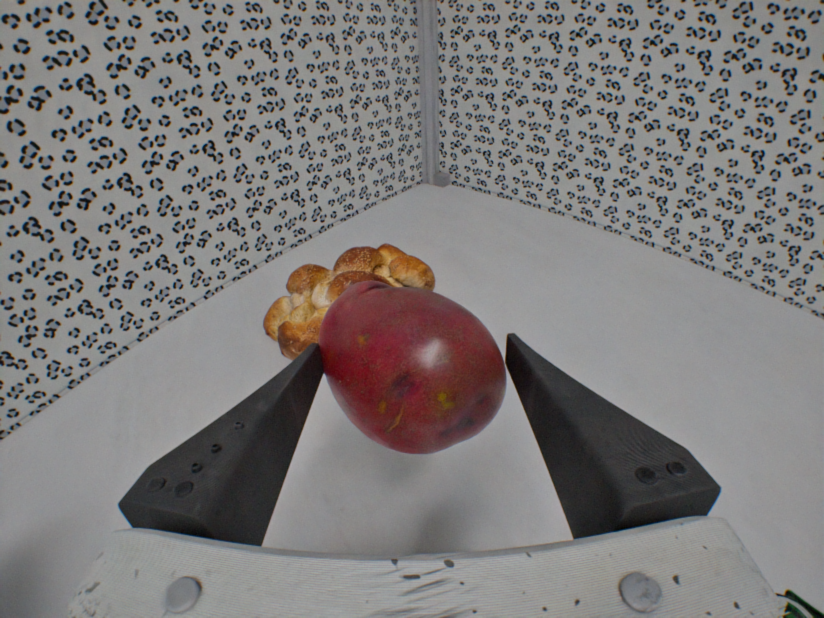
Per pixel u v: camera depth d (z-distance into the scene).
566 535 0.223
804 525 0.182
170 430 0.309
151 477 0.063
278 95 0.426
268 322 0.383
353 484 0.269
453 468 0.276
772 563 0.169
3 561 0.187
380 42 0.508
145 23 0.259
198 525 0.056
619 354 0.356
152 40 0.274
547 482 0.258
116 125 0.289
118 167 0.311
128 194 0.333
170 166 0.359
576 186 0.574
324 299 0.378
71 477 0.259
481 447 0.289
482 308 0.429
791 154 0.310
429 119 0.663
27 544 0.203
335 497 0.261
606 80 0.435
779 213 0.357
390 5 0.482
